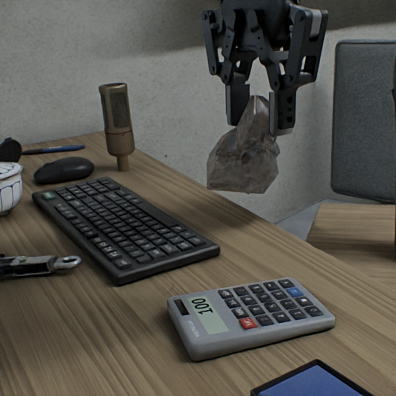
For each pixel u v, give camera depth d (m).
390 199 1.632
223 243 0.805
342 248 1.008
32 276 0.757
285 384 0.492
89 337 0.611
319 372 0.503
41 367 0.568
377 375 0.515
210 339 0.554
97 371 0.554
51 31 1.437
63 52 1.462
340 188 1.733
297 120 1.809
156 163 1.205
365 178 1.664
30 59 1.434
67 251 0.823
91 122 1.538
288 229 1.544
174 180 1.088
